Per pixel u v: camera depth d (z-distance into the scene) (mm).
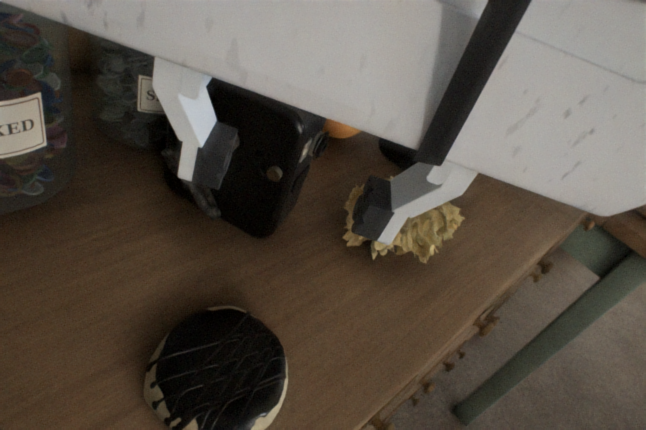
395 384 290
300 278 331
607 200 131
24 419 215
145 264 300
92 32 115
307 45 111
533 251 446
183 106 134
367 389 281
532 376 1575
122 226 317
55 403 224
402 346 313
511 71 110
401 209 153
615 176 126
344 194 422
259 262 330
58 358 240
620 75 109
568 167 126
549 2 102
